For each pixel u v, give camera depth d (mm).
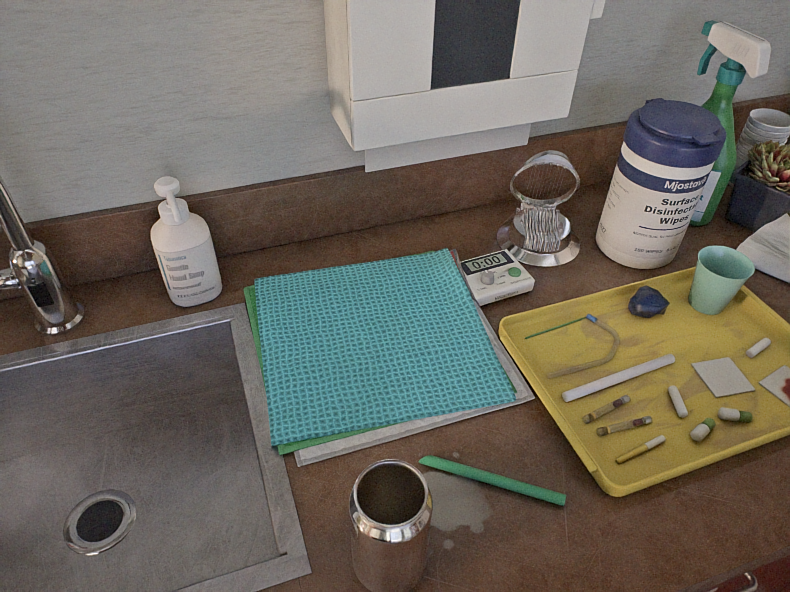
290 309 771
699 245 896
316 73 750
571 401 681
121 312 780
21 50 631
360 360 710
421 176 886
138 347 752
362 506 530
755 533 576
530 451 638
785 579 836
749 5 899
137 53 669
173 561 708
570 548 564
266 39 705
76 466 796
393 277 818
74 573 697
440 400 674
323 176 834
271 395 677
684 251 886
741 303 797
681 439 647
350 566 549
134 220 781
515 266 819
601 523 582
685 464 604
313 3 696
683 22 880
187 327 761
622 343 746
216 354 803
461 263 821
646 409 675
